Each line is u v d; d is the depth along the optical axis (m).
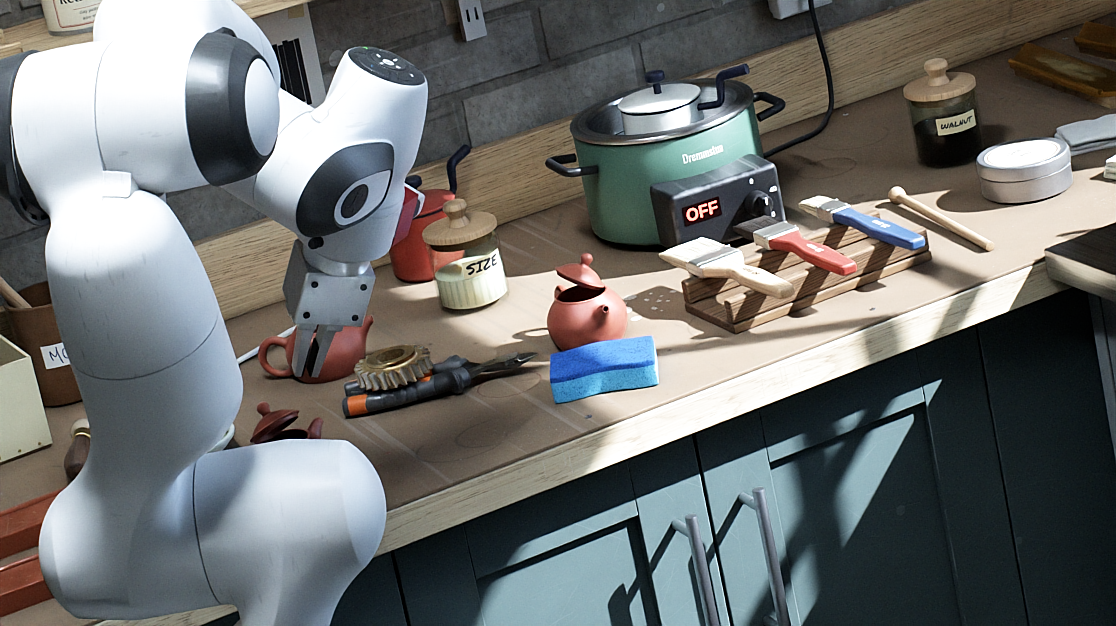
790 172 3.368
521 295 3.153
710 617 2.851
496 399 2.885
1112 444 3.084
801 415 2.914
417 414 2.888
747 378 2.833
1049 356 3.033
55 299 2.102
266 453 2.234
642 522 2.853
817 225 3.181
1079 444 3.066
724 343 2.908
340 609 2.727
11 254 3.168
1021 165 3.115
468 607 2.785
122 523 2.185
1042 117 3.381
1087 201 3.091
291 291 2.663
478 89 3.376
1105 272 2.867
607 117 3.303
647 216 3.181
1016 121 3.385
